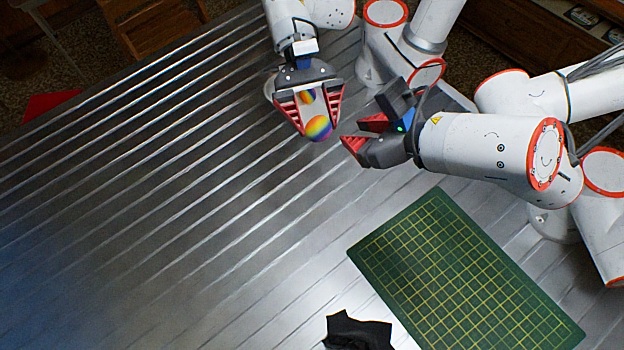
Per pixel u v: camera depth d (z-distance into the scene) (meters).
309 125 0.712
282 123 1.168
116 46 2.564
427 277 0.929
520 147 0.415
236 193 1.065
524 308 0.885
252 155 1.119
